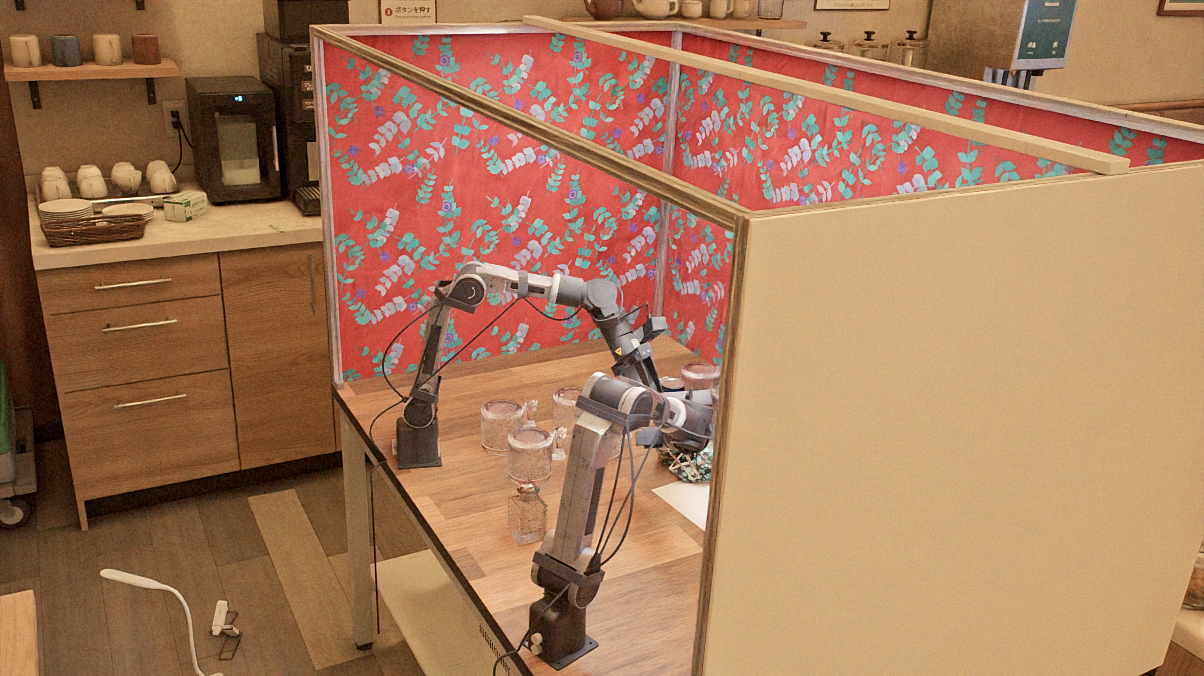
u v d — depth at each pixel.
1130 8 5.495
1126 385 1.282
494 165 2.437
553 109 2.459
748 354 0.951
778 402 0.993
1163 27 5.677
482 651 2.350
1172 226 1.205
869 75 1.997
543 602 1.568
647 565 1.817
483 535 1.882
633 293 2.772
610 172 1.105
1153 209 1.175
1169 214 1.193
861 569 1.155
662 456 2.122
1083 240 1.133
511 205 2.498
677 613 1.696
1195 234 1.234
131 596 2.870
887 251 0.990
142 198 3.192
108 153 3.400
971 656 1.339
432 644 2.387
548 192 2.534
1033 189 1.061
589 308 1.974
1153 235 1.193
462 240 2.468
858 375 1.035
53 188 3.100
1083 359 1.216
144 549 3.077
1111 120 1.544
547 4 3.932
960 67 4.688
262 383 3.250
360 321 2.417
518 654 1.589
